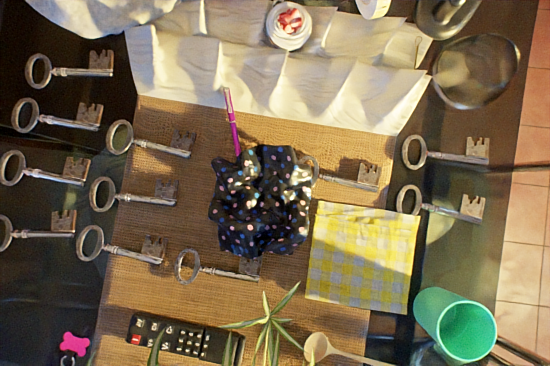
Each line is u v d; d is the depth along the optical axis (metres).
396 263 0.606
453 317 0.604
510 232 1.362
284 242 0.569
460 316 0.590
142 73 0.611
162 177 0.610
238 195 0.597
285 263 0.606
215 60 0.588
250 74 0.613
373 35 0.615
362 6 0.597
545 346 1.350
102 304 0.602
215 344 0.583
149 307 0.603
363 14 0.600
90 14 0.597
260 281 0.605
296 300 0.605
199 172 0.610
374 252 0.603
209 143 0.612
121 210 0.607
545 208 1.366
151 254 0.597
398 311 0.600
